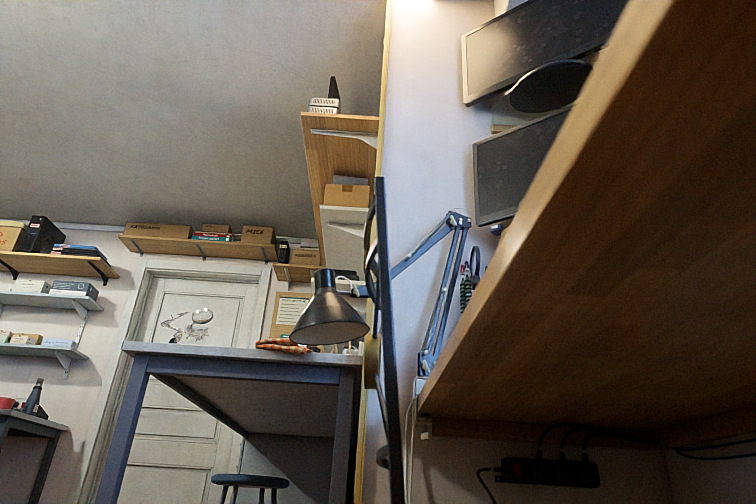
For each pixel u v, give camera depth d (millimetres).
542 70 1510
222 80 2523
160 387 3494
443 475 1228
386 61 1835
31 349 3279
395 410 731
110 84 2589
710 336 643
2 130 2966
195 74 2497
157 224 3697
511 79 1650
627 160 345
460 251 1460
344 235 2425
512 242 485
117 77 2543
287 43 2299
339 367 1425
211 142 2960
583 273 502
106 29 2286
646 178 361
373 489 1209
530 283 530
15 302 3539
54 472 3136
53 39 2352
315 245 3895
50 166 3266
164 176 3297
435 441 1263
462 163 1657
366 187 2291
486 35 1811
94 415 3281
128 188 3447
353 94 2557
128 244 3725
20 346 3232
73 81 2584
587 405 1048
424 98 1781
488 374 869
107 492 1259
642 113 305
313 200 2589
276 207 3562
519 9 1762
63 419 3278
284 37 2271
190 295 3822
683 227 417
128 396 1365
